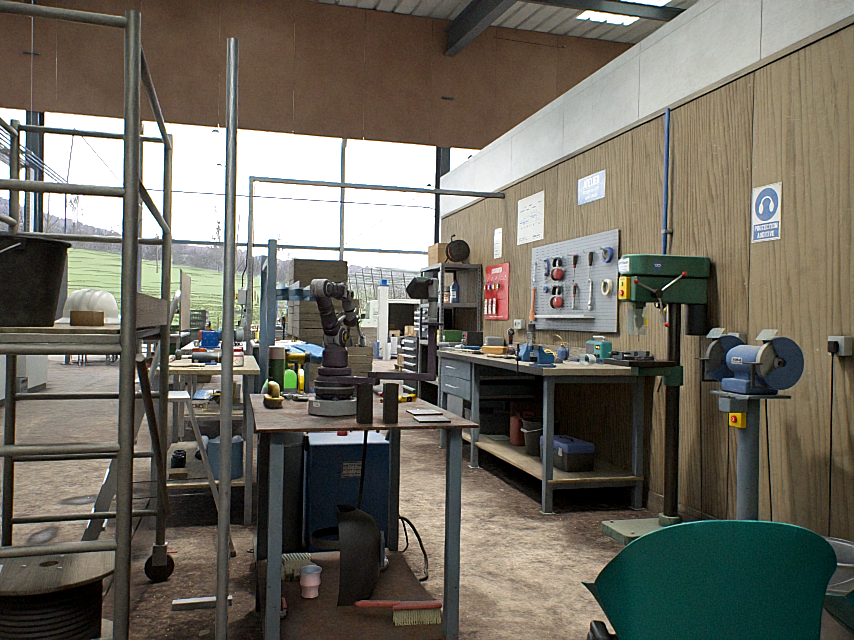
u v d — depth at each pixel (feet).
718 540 4.808
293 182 21.742
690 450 13.768
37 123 37.161
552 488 14.484
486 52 43.311
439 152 43.975
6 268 6.476
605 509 14.958
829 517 10.313
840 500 10.403
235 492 15.785
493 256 24.449
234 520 13.618
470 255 26.849
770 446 11.744
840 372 10.435
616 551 12.217
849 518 10.251
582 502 15.498
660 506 14.626
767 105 11.970
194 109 39.032
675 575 4.990
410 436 23.815
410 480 17.274
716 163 13.191
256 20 39.847
